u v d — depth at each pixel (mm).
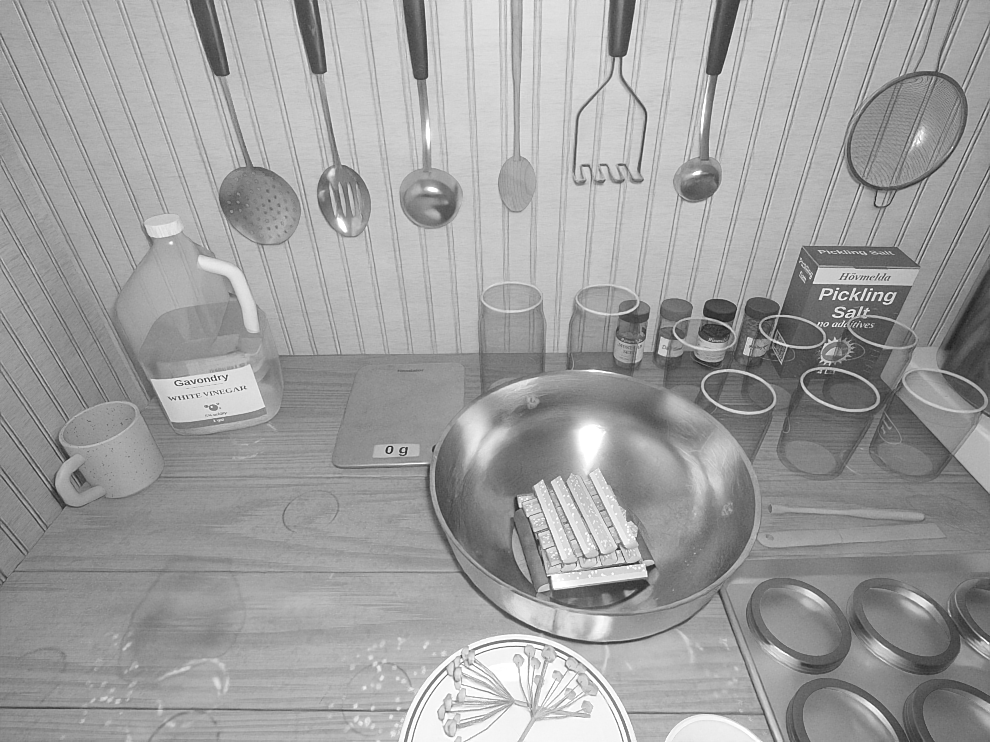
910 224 800
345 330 924
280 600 581
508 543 625
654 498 653
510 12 657
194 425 768
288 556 624
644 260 840
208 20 623
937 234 808
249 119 732
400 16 661
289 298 890
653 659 523
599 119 724
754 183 770
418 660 528
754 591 554
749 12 653
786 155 747
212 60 647
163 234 671
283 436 783
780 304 881
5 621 569
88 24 671
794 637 535
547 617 457
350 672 520
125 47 685
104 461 653
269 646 542
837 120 720
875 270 748
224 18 665
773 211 793
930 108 686
